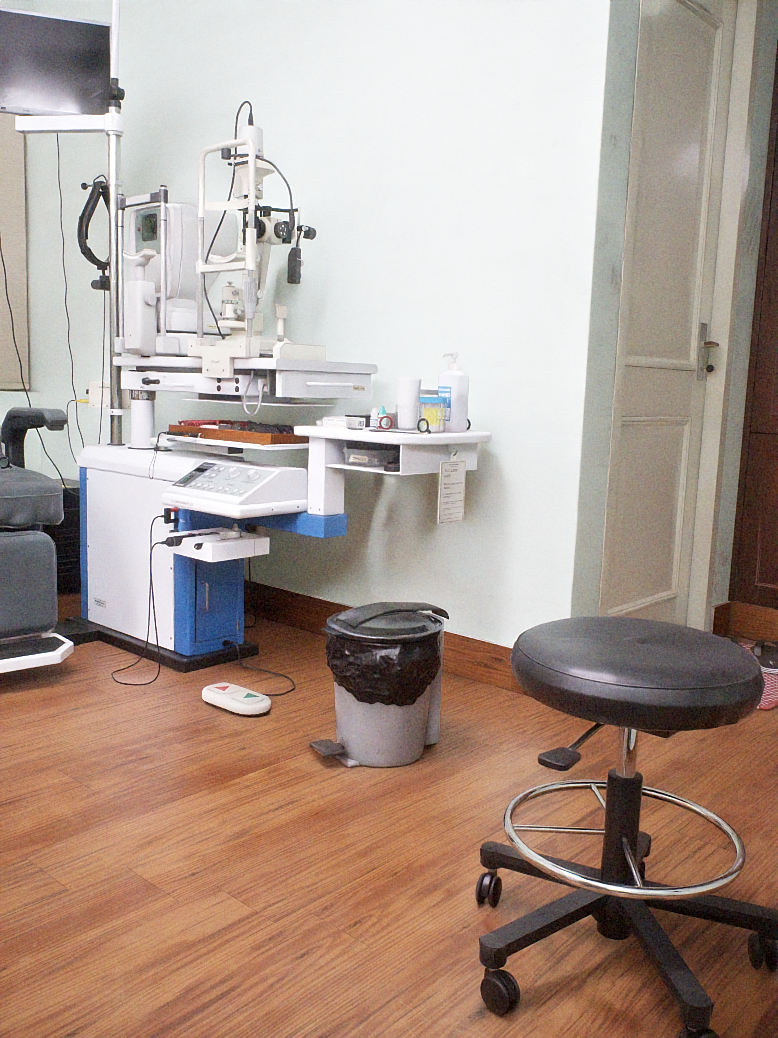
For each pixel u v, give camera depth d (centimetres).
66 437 413.6
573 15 232.1
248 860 163.5
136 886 153.9
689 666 120.6
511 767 207.6
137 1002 125.5
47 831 171.3
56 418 277.2
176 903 149.4
